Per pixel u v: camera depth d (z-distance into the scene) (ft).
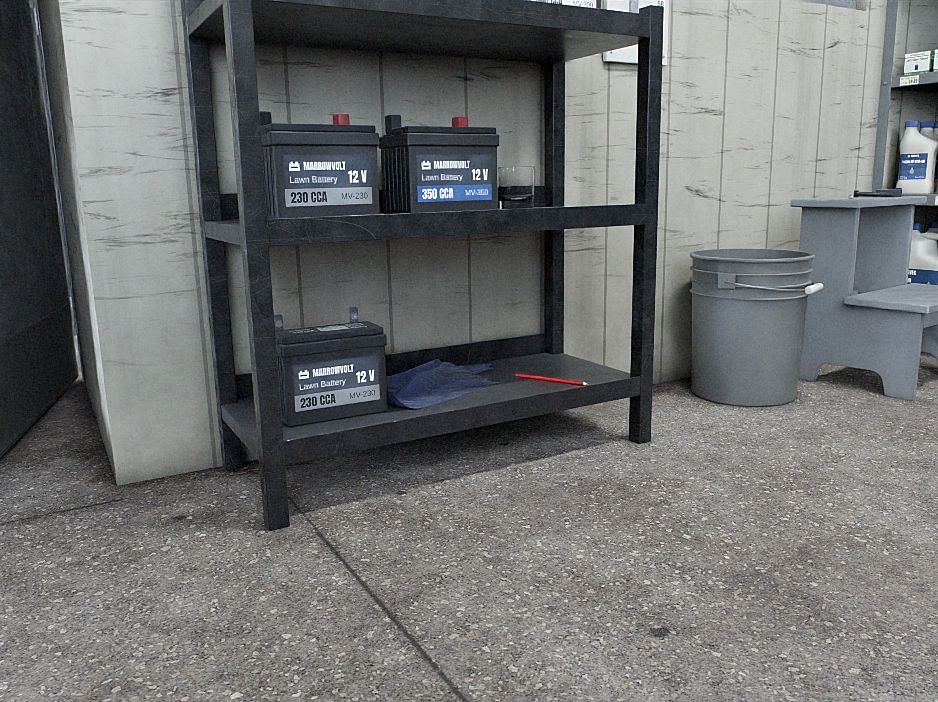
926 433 5.557
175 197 4.765
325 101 5.121
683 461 5.115
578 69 6.061
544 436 5.677
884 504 4.374
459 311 5.911
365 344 4.617
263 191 3.865
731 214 7.174
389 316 5.627
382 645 3.139
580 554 3.872
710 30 6.661
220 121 4.817
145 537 4.154
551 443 5.522
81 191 4.504
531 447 5.448
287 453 4.171
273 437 4.116
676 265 6.942
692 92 6.682
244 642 3.176
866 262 7.552
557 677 2.912
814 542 3.940
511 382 5.419
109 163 4.551
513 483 4.804
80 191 4.551
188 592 3.579
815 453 5.207
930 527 4.074
